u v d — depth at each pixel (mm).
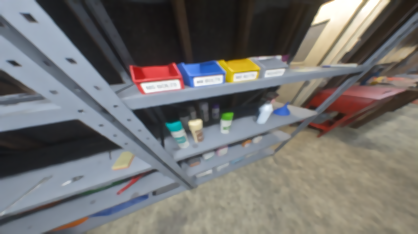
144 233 752
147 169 418
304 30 642
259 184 1000
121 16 424
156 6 437
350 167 1088
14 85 444
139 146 300
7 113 159
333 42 1027
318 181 986
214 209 850
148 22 462
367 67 478
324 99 1314
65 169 433
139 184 660
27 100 238
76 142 609
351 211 779
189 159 651
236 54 675
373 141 1392
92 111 187
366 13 839
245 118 729
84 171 416
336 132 1615
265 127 609
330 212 782
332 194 884
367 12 834
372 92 1147
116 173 397
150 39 504
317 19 1089
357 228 700
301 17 623
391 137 1434
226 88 265
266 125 627
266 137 988
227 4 513
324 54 1107
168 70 345
